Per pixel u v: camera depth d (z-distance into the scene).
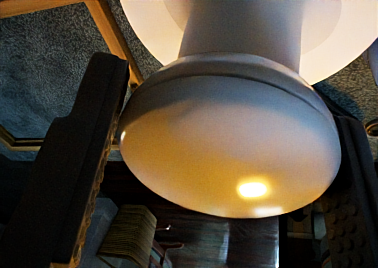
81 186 0.064
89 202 0.066
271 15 0.110
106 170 2.428
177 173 0.090
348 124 0.099
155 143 0.084
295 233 1.528
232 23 0.104
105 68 0.082
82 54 0.405
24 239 0.055
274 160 0.078
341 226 0.087
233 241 3.035
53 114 0.522
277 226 2.587
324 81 0.362
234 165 0.081
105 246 2.568
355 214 0.083
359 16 0.165
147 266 2.688
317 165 0.080
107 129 0.073
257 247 3.032
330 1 0.154
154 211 2.855
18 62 0.441
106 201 2.809
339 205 0.090
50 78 0.454
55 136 0.068
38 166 0.063
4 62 0.447
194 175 0.088
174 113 0.076
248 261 3.395
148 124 0.081
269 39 0.101
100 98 0.077
